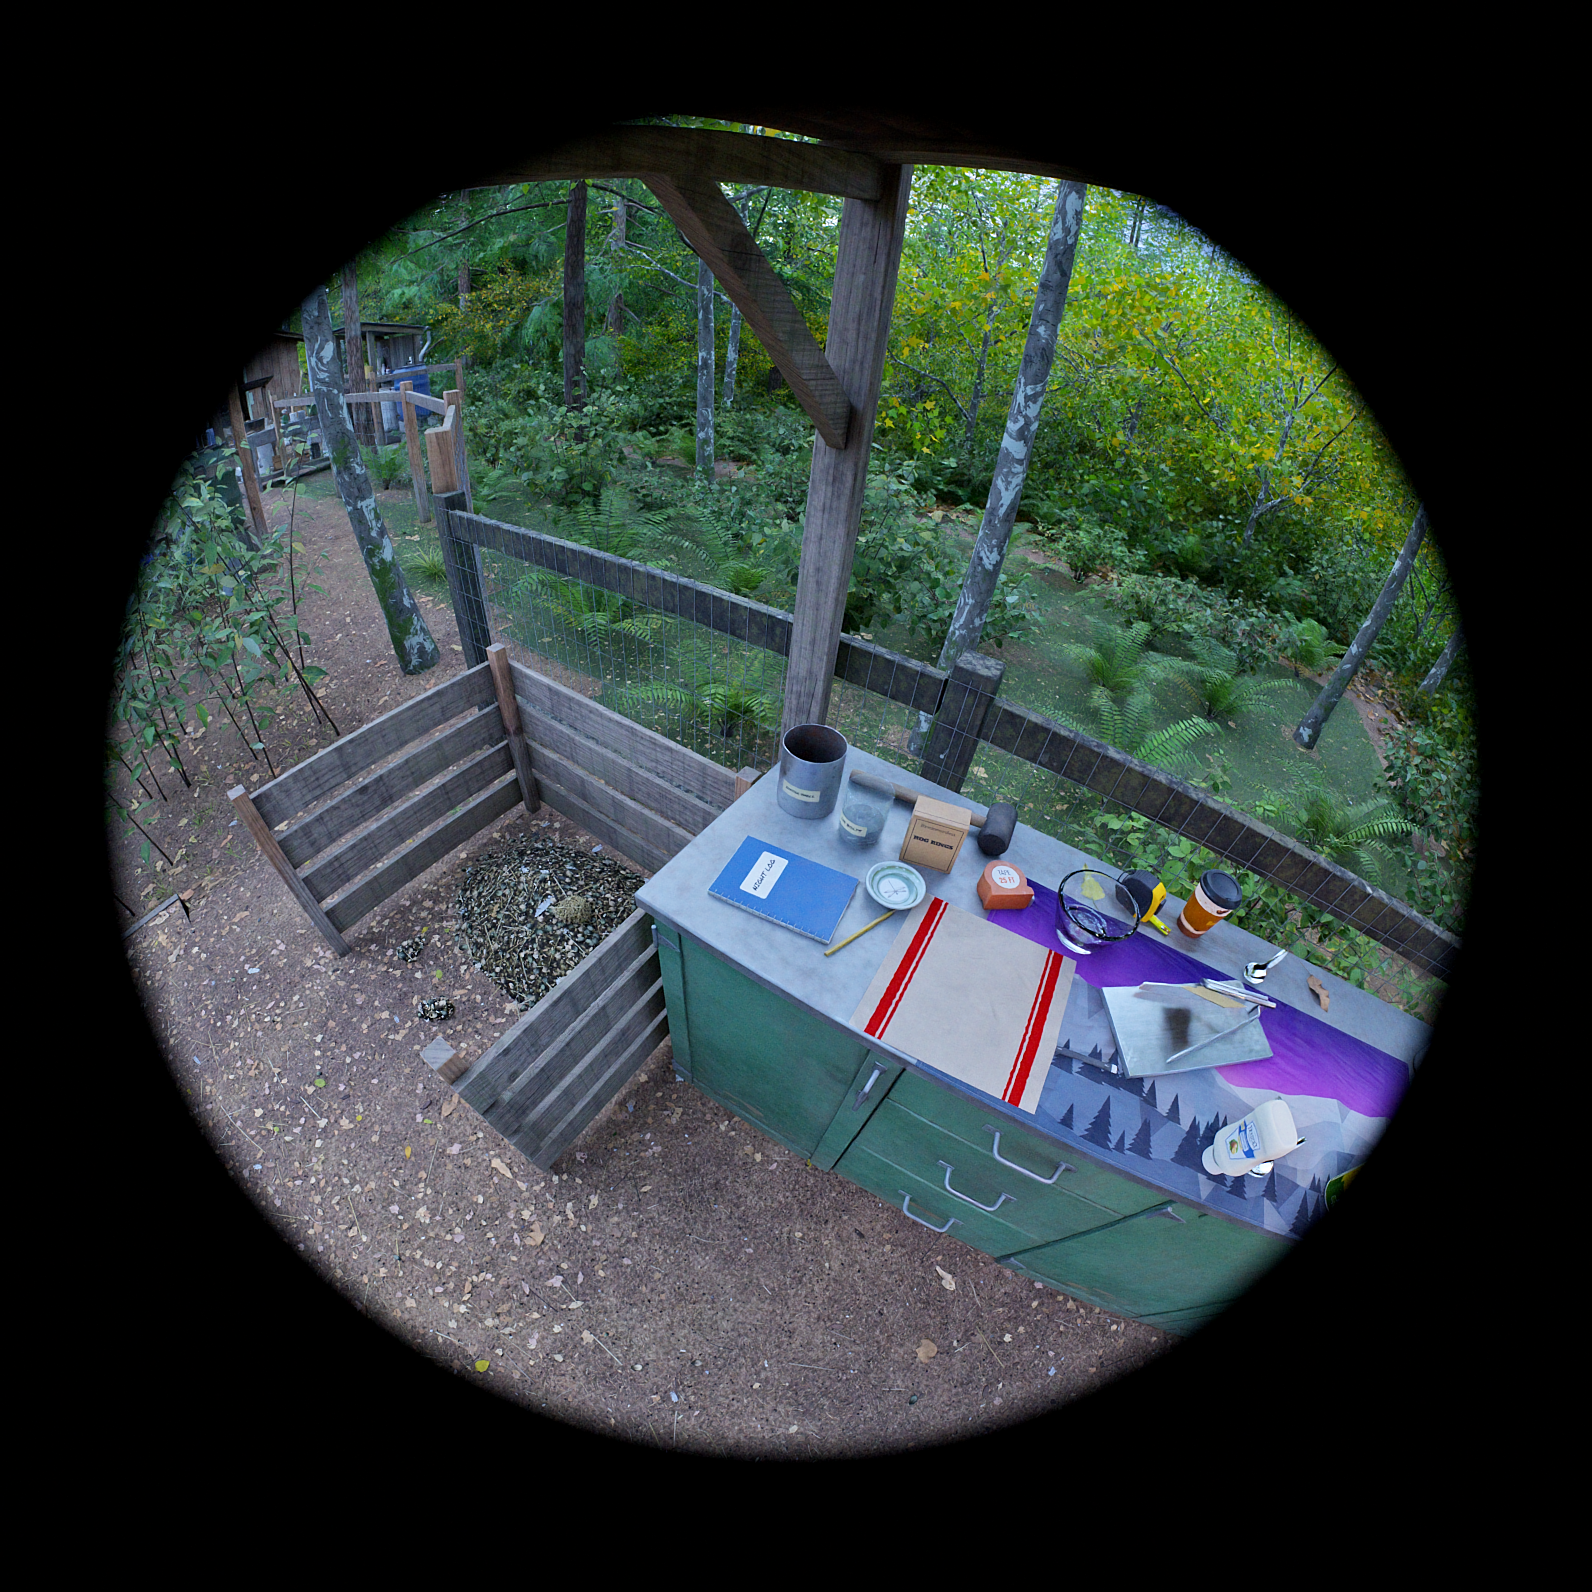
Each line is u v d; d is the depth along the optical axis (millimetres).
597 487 3912
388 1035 1406
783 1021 893
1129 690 3394
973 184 3426
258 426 5452
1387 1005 787
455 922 1724
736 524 4069
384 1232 1014
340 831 1458
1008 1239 974
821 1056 894
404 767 1587
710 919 857
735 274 519
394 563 2488
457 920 1734
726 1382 906
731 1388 897
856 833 968
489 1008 1531
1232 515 7695
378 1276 928
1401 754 2445
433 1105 1290
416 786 1653
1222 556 5121
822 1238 1184
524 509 4927
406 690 2741
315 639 2991
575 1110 1222
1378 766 3201
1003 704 1062
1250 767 2917
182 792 2079
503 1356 867
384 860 1864
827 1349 982
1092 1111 668
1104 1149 628
